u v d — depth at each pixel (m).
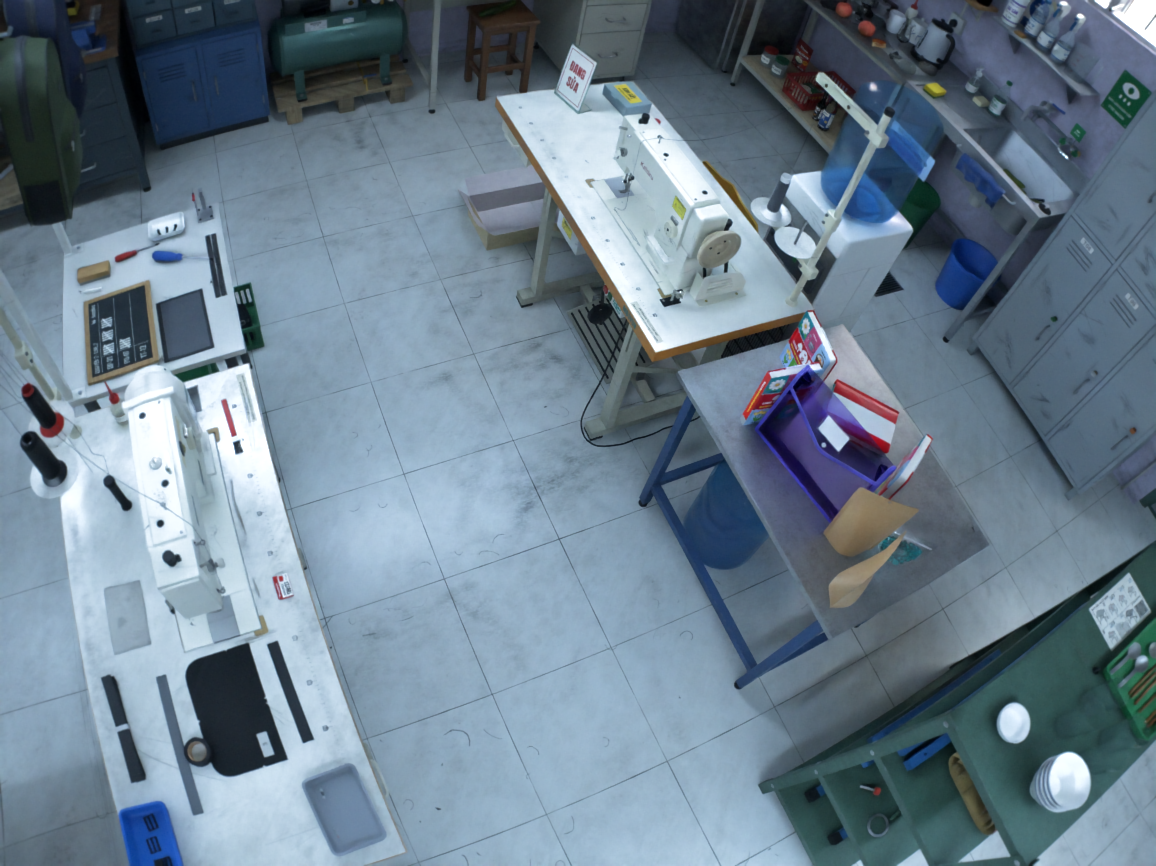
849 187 1.803
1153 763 2.321
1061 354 2.801
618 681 2.271
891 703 2.352
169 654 1.367
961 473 2.929
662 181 2.017
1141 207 2.235
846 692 2.355
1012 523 2.838
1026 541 2.802
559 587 2.407
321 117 3.477
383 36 3.287
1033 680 1.344
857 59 3.860
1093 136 2.697
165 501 1.266
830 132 3.728
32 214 1.391
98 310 1.769
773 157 3.860
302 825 1.246
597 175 2.350
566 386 2.830
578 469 2.650
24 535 2.123
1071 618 1.438
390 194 3.237
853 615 1.722
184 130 3.162
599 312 2.418
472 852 1.918
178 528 1.244
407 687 2.152
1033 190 3.009
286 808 1.257
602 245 2.179
